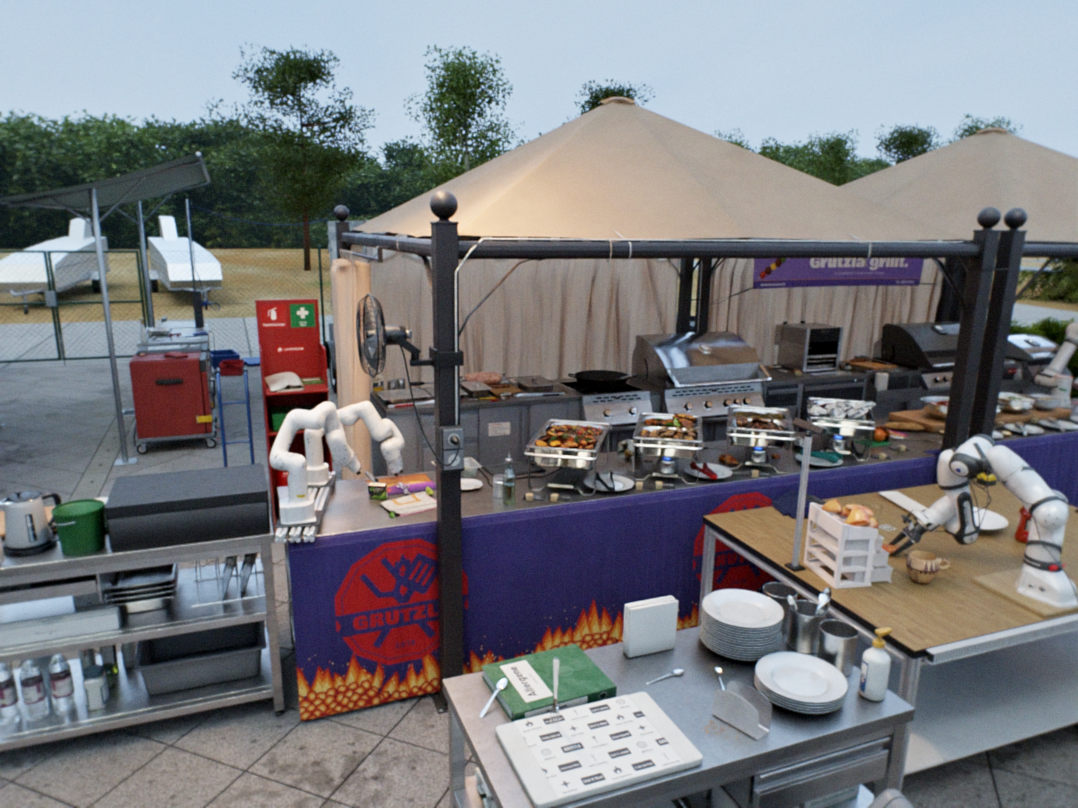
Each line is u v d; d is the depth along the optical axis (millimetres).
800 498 3093
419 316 6167
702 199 3836
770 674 2204
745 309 7293
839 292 7615
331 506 3513
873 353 7660
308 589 3213
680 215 3686
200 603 3340
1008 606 2867
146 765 3088
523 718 2042
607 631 3843
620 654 2381
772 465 4112
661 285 6765
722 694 2051
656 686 2217
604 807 1788
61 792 2936
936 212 5061
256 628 3725
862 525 2945
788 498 3874
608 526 3698
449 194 2963
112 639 3063
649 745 1933
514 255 3135
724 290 7110
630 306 6808
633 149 4161
